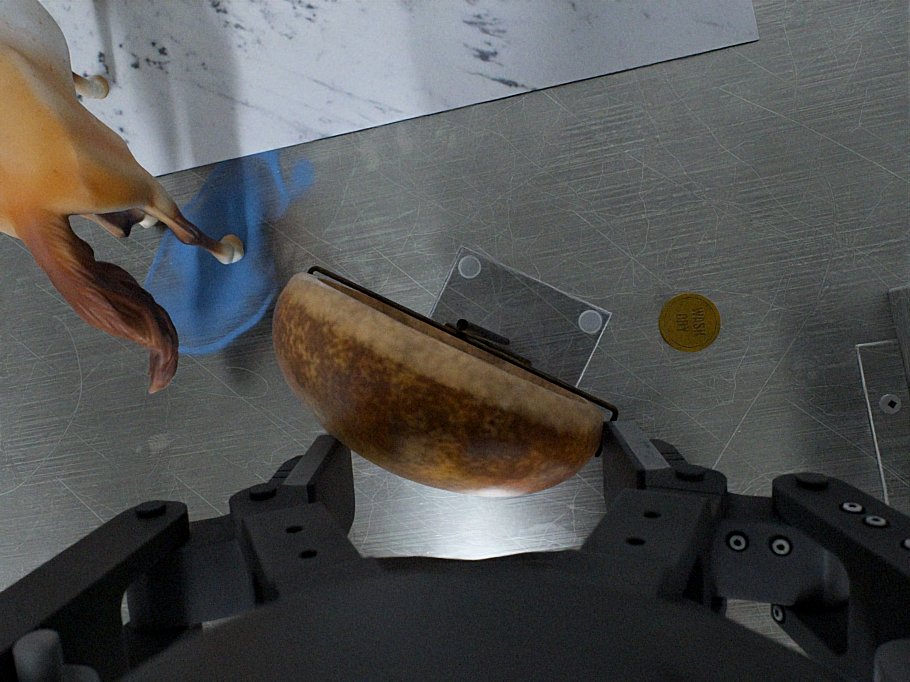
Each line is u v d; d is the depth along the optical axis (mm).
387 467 148
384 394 133
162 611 121
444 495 314
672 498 103
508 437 135
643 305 302
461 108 318
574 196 308
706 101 300
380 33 324
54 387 348
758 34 296
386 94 323
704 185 299
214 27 338
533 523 307
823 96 292
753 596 119
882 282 286
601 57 307
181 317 337
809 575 115
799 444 290
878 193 288
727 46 298
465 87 317
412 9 322
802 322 291
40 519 347
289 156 331
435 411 132
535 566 98
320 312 141
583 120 308
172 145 340
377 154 324
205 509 332
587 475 303
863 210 288
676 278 300
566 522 304
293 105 330
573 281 307
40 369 349
